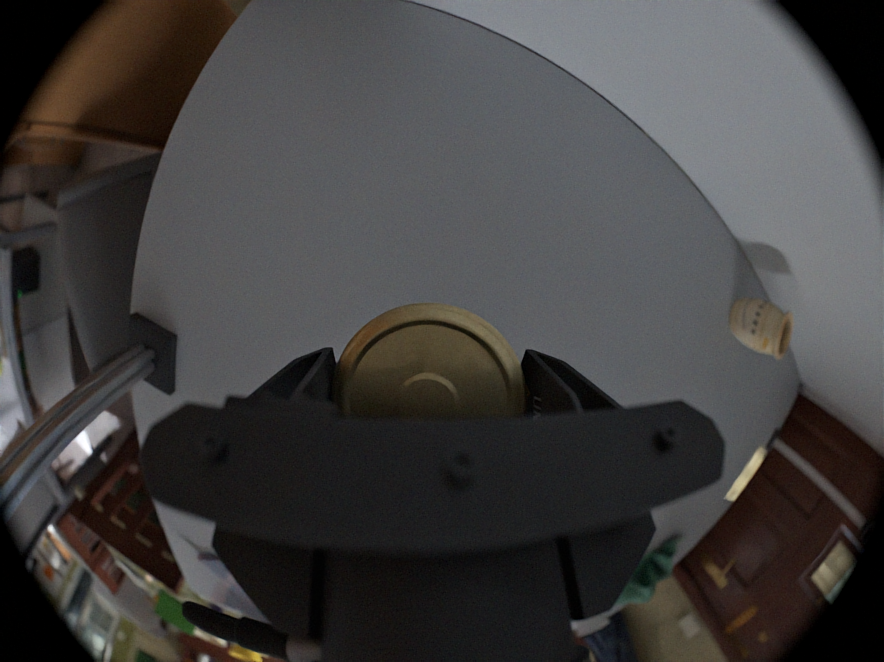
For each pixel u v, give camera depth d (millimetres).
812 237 110
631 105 166
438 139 182
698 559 702
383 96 167
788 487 476
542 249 215
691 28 59
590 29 109
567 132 187
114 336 282
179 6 169
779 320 187
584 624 407
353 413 106
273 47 136
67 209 174
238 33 122
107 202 239
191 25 248
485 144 186
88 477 900
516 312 229
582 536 59
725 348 280
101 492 412
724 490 437
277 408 50
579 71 161
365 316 216
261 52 136
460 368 105
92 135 203
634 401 276
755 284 259
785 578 267
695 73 89
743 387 317
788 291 210
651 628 664
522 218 206
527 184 199
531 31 137
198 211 172
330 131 171
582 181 201
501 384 105
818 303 159
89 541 475
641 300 240
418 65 161
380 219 196
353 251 200
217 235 181
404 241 203
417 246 205
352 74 157
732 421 339
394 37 149
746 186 147
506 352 105
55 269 594
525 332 235
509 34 151
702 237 227
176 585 365
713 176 174
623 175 202
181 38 255
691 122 136
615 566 51
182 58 308
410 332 105
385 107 170
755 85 59
